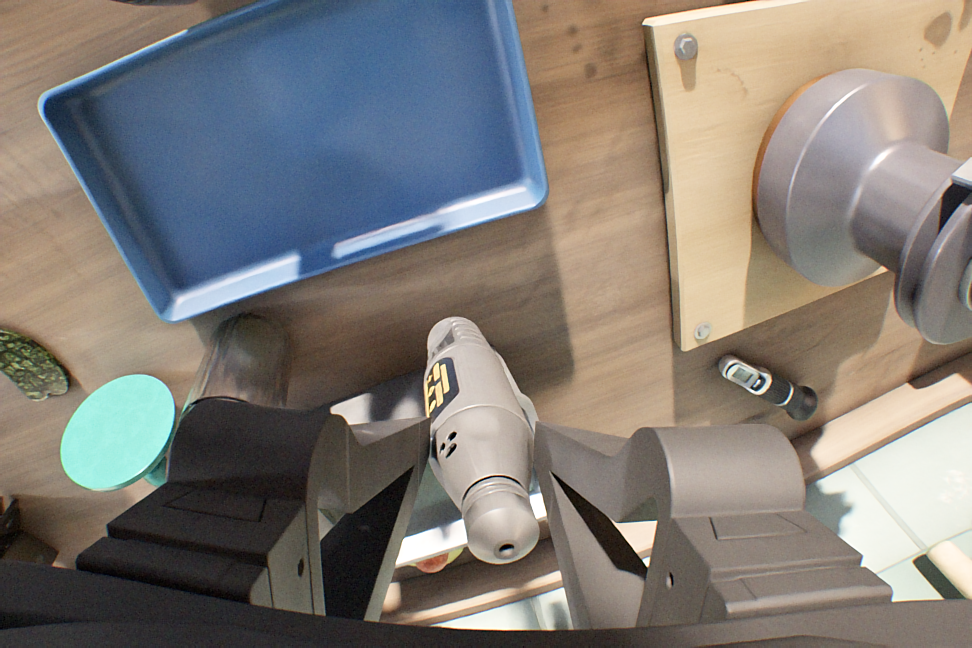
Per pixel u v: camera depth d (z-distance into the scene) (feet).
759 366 1.614
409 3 0.880
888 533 1.617
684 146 1.096
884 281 1.585
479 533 0.332
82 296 1.070
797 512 0.185
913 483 1.726
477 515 0.337
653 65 1.014
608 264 1.319
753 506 0.187
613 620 0.262
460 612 1.844
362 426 0.334
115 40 0.801
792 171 1.010
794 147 1.002
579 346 1.454
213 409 0.205
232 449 0.190
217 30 0.814
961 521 1.557
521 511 0.336
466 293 1.287
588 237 1.264
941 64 1.073
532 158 1.060
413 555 1.486
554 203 1.196
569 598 0.302
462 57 0.959
